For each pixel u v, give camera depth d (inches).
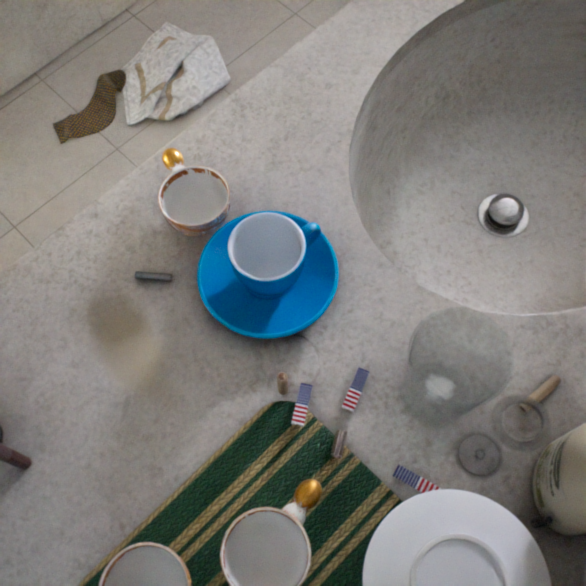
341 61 27.10
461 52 30.84
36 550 20.08
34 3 64.39
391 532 18.00
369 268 23.45
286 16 72.81
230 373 22.08
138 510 20.45
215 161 25.36
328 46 27.42
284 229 22.00
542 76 32.85
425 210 31.87
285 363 22.17
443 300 22.91
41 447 21.28
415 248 30.98
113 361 22.30
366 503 20.21
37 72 70.62
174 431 21.38
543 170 32.72
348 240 23.90
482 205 32.11
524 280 30.33
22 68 68.47
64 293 23.37
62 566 19.88
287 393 21.77
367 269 23.44
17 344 22.67
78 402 21.83
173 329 22.74
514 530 17.95
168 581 19.25
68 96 69.27
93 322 22.91
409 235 31.22
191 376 22.08
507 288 30.16
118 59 71.04
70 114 68.36
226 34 72.02
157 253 23.89
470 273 30.61
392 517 18.21
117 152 66.39
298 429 21.13
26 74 69.34
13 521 20.42
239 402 21.69
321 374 21.99
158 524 20.12
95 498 20.63
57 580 19.74
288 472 20.62
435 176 32.51
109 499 20.60
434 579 17.23
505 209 31.17
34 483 20.85
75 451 21.21
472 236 31.50
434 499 18.34
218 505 20.29
